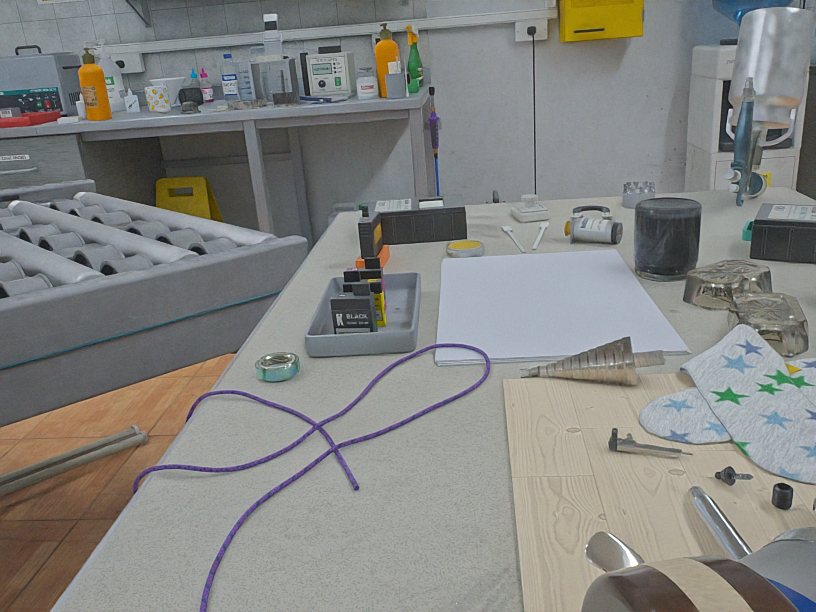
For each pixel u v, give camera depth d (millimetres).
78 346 1034
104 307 1055
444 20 2770
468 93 2891
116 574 397
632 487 428
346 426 530
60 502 1872
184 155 3072
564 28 2622
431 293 787
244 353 672
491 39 2812
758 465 437
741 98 1014
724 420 483
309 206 3110
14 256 1266
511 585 366
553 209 1102
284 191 3094
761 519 393
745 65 1006
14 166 2469
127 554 412
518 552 388
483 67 2851
